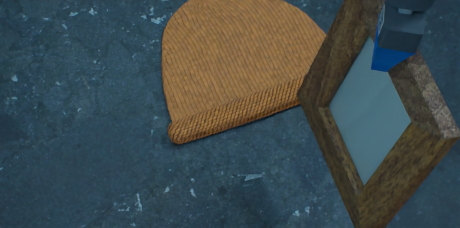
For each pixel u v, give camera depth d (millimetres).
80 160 1216
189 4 1311
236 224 1161
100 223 1174
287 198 1172
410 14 816
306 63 1253
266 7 1300
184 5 1311
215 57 1267
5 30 1320
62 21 1320
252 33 1280
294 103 1223
